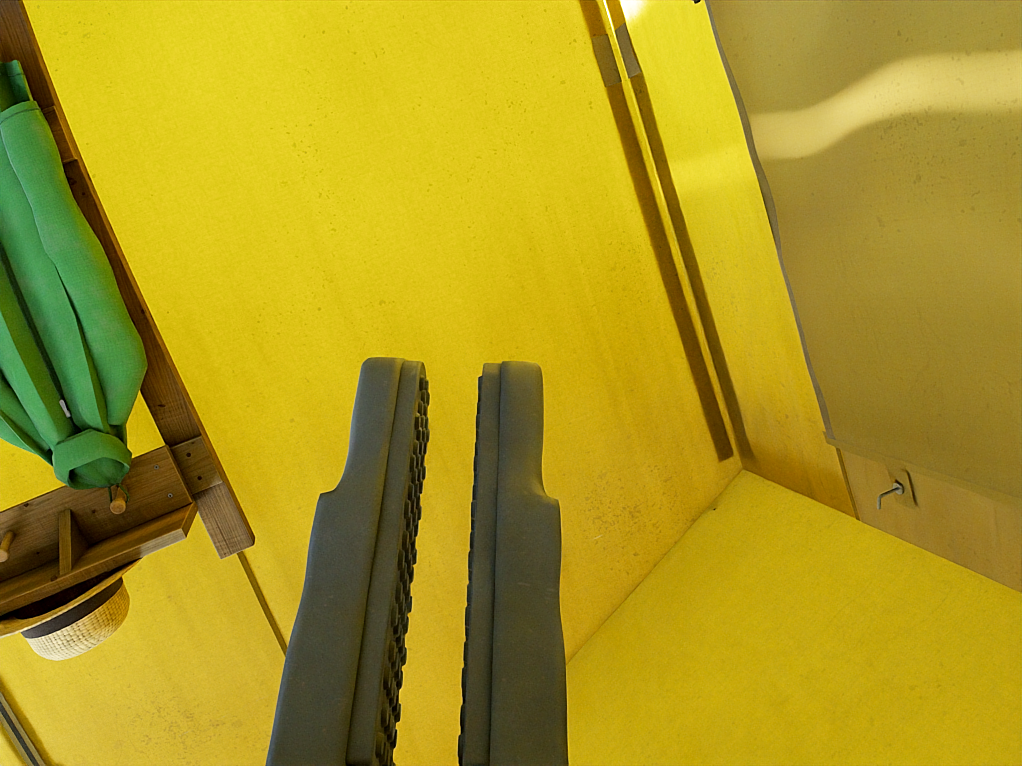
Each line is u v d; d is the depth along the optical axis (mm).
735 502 1811
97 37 1398
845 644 1304
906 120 962
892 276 1095
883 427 1282
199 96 1461
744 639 1473
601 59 1655
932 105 920
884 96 988
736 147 1398
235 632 1611
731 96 1351
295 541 1616
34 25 1365
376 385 129
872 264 1114
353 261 1576
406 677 1724
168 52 1436
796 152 1225
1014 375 970
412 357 1633
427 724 1754
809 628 1384
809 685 1294
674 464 1835
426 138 1585
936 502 1258
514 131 1633
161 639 1570
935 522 1278
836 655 1300
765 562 1590
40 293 1264
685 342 1801
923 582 1284
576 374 1741
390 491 117
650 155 1712
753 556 1629
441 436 1672
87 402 1274
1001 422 1030
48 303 1260
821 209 1194
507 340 1687
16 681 1499
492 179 1632
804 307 1332
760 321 1542
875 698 1185
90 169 1426
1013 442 1019
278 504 1597
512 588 106
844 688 1240
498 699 97
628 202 1719
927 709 1105
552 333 1714
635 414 1793
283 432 1579
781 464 1697
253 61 1479
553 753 93
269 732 1658
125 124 1431
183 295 1497
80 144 1416
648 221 1738
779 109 1224
